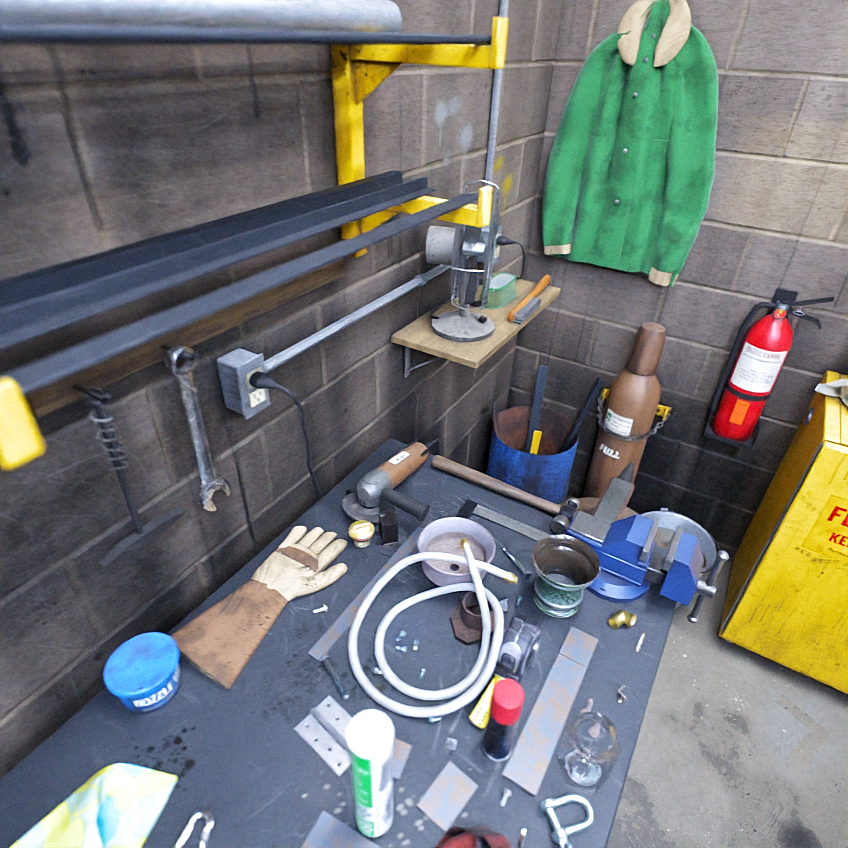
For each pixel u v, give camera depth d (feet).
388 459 4.303
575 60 5.811
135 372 2.727
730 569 7.443
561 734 2.867
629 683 3.104
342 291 4.065
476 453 7.786
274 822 2.514
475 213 3.245
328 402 4.343
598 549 3.547
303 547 3.726
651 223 5.951
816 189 5.269
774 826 5.015
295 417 4.049
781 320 5.636
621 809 5.091
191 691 2.997
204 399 3.262
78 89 2.213
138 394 2.881
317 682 3.058
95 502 2.860
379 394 4.980
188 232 2.456
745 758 5.484
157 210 2.645
